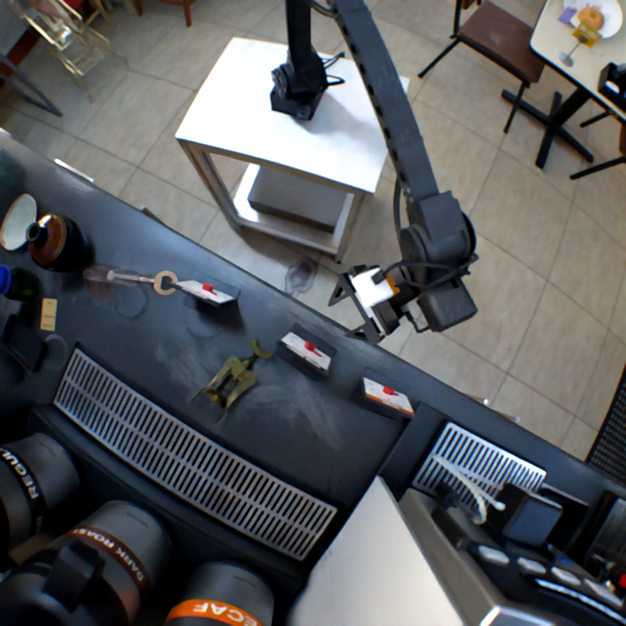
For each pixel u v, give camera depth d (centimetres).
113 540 46.2
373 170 88.3
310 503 69.2
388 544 47.4
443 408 74.1
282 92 77.3
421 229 47.2
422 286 50.7
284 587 61.0
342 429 73.6
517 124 176.2
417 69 178.2
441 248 46.9
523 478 69.5
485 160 173.8
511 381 164.7
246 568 59.2
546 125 173.8
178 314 75.3
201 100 89.8
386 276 52.2
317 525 68.8
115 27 182.0
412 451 70.4
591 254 170.4
